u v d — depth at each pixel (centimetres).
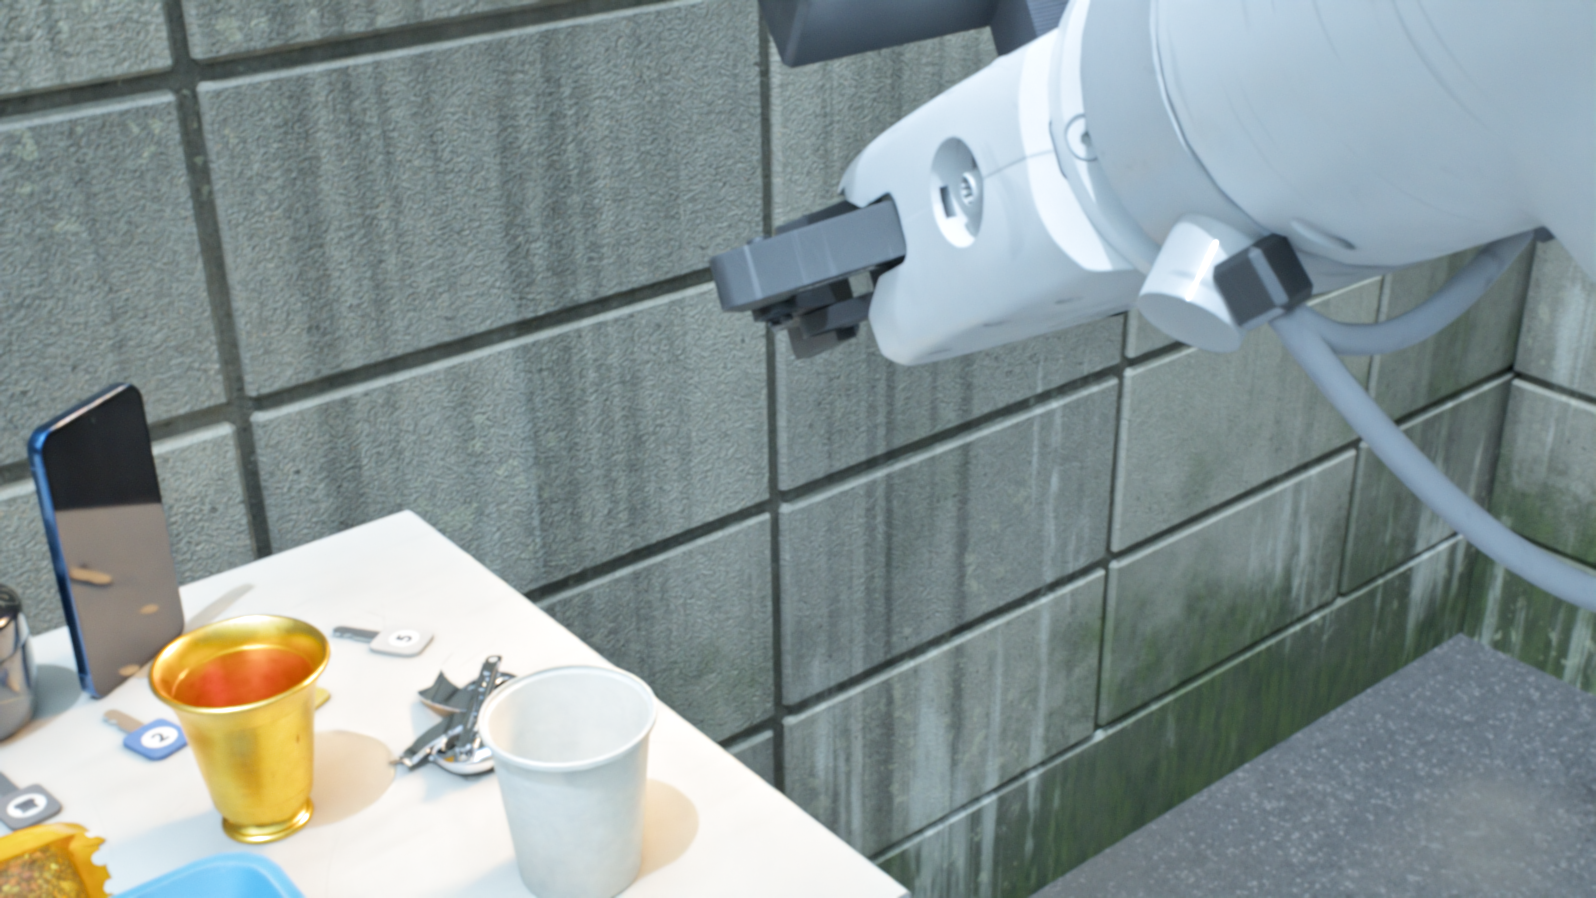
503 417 117.4
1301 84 24.7
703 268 124.1
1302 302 28.0
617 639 130.7
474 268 112.1
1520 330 203.7
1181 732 187.0
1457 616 220.1
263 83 99.2
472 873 76.0
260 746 74.8
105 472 85.8
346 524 112.4
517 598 96.4
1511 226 25.5
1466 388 202.9
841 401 137.2
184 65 96.7
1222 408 171.3
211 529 106.4
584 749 77.1
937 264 35.5
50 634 93.6
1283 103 25.3
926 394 143.2
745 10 118.7
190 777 82.3
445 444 115.1
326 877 75.8
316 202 103.6
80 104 93.7
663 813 79.5
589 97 113.2
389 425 111.9
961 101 33.6
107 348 98.6
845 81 126.4
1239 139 26.7
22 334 95.3
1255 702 194.9
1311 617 197.0
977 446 149.6
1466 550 215.4
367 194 105.6
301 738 76.4
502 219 112.2
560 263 116.1
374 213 106.3
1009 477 153.8
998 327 36.1
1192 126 27.6
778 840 77.7
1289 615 193.3
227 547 107.5
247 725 73.8
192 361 102.1
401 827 78.8
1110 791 181.9
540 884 73.8
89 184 94.9
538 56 109.8
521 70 109.4
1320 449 185.6
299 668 78.6
